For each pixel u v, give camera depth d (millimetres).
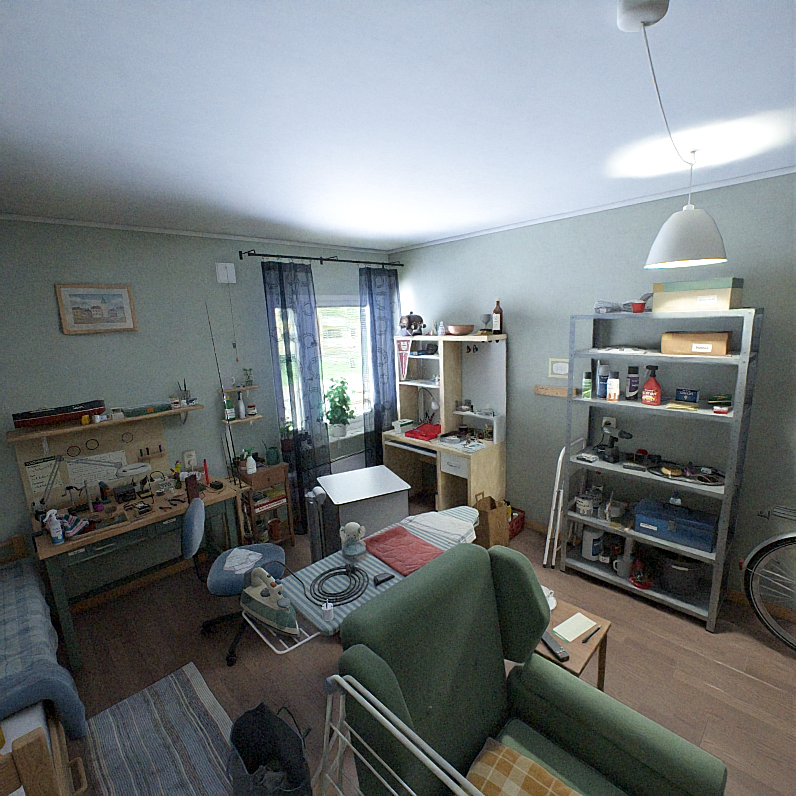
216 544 3355
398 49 1050
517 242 3225
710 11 951
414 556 1677
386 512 2355
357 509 2276
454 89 1251
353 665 1018
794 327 2182
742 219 2258
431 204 2546
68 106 1237
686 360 2212
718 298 2124
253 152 1648
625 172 2088
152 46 992
